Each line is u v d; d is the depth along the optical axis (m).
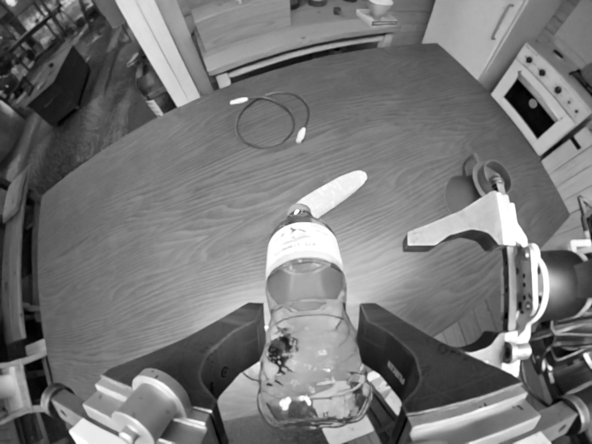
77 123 1.909
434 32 1.135
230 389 0.388
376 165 0.523
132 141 0.609
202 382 0.064
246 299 0.447
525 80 0.757
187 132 0.594
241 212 0.506
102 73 2.220
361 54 0.666
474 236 0.152
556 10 0.551
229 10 0.628
